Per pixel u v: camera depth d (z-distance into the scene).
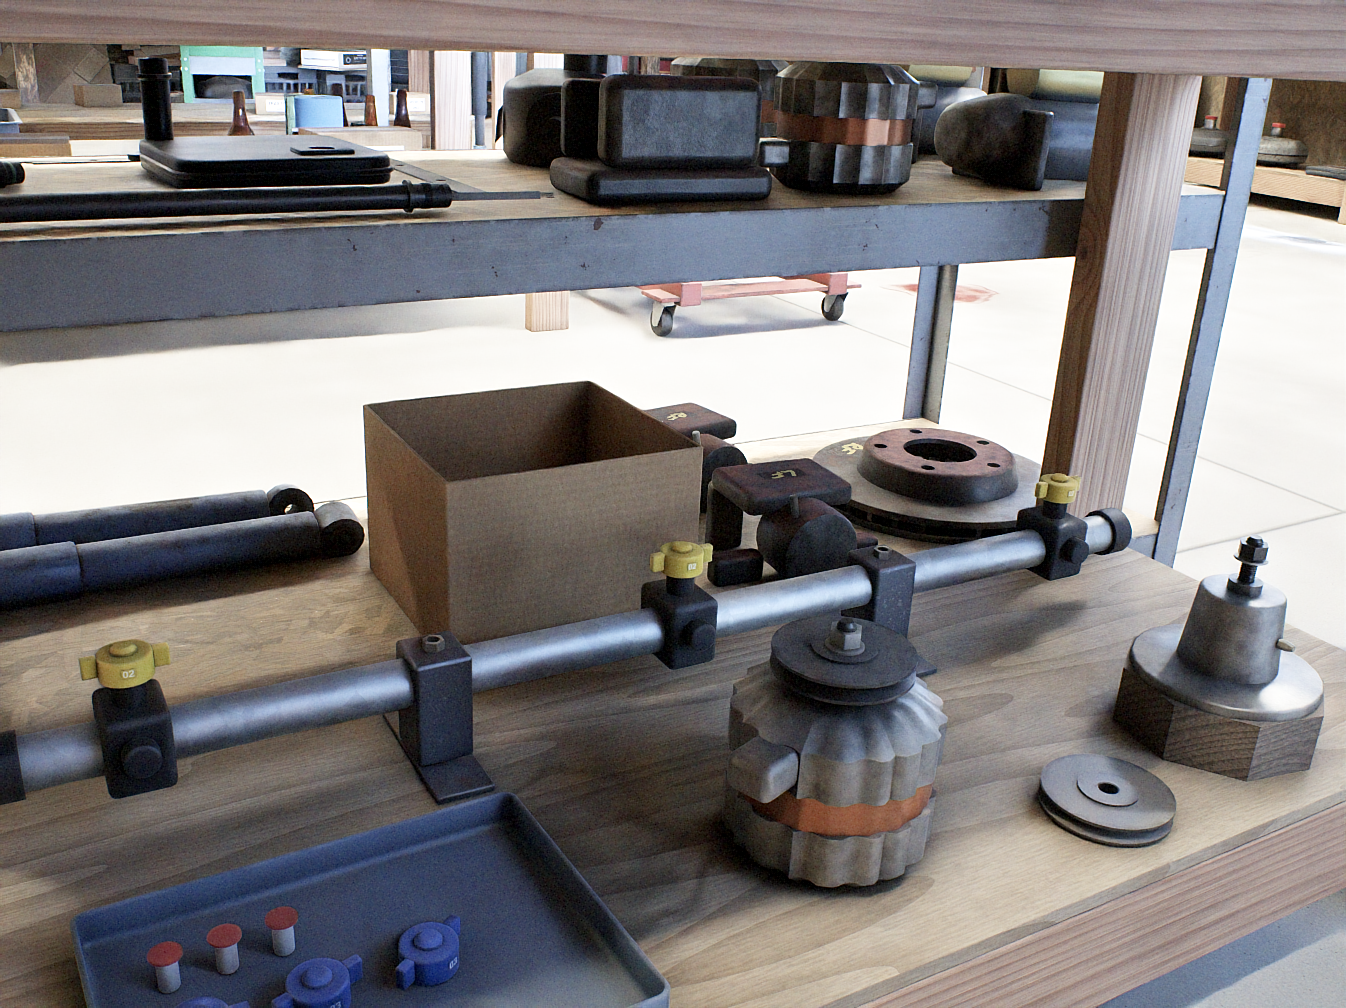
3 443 1.868
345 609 1.149
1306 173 5.096
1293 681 0.898
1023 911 0.735
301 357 2.385
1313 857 0.880
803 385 2.356
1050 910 0.737
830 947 0.699
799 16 0.450
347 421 2.036
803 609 0.967
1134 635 1.081
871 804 0.713
